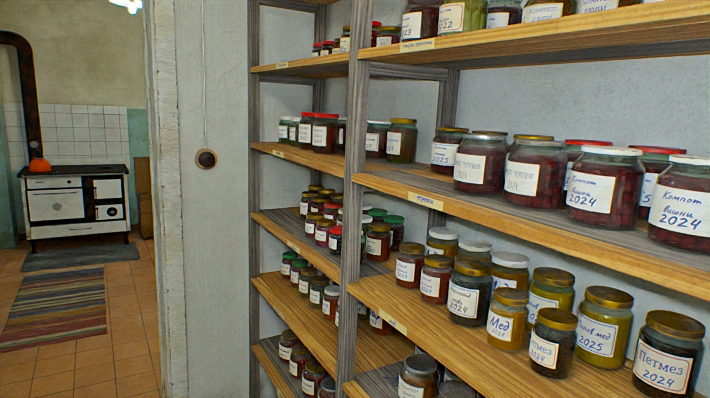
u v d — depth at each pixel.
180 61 1.766
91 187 4.508
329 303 1.610
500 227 0.730
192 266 1.958
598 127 0.935
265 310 2.180
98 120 4.923
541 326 0.829
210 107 1.858
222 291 2.050
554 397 0.762
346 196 1.176
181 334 1.982
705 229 0.564
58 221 4.427
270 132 2.007
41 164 4.343
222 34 1.822
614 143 0.909
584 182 0.691
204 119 1.848
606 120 0.919
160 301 2.050
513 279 1.027
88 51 4.758
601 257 0.586
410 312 1.054
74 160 4.847
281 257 2.164
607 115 0.917
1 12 4.346
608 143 0.839
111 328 3.074
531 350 0.832
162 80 1.735
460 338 0.944
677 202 0.581
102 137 4.976
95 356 2.738
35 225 4.339
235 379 2.177
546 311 0.833
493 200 0.876
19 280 3.781
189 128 1.834
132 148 5.158
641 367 0.775
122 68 4.945
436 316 1.039
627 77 0.878
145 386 2.478
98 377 2.537
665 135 0.827
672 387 0.741
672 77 0.810
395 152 1.364
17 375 2.522
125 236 4.791
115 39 4.856
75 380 2.501
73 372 2.572
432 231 1.247
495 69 1.161
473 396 1.040
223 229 1.993
